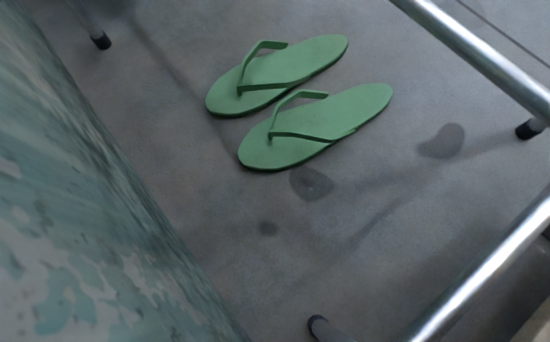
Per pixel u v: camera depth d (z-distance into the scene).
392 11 0.507
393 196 0.397
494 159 0.413
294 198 0.397
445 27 0.205
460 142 0.423
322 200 0.396
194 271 0.324
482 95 0.449
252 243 0.378
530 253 0.370
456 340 0.339
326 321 0.327
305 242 0.378
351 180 0.405
